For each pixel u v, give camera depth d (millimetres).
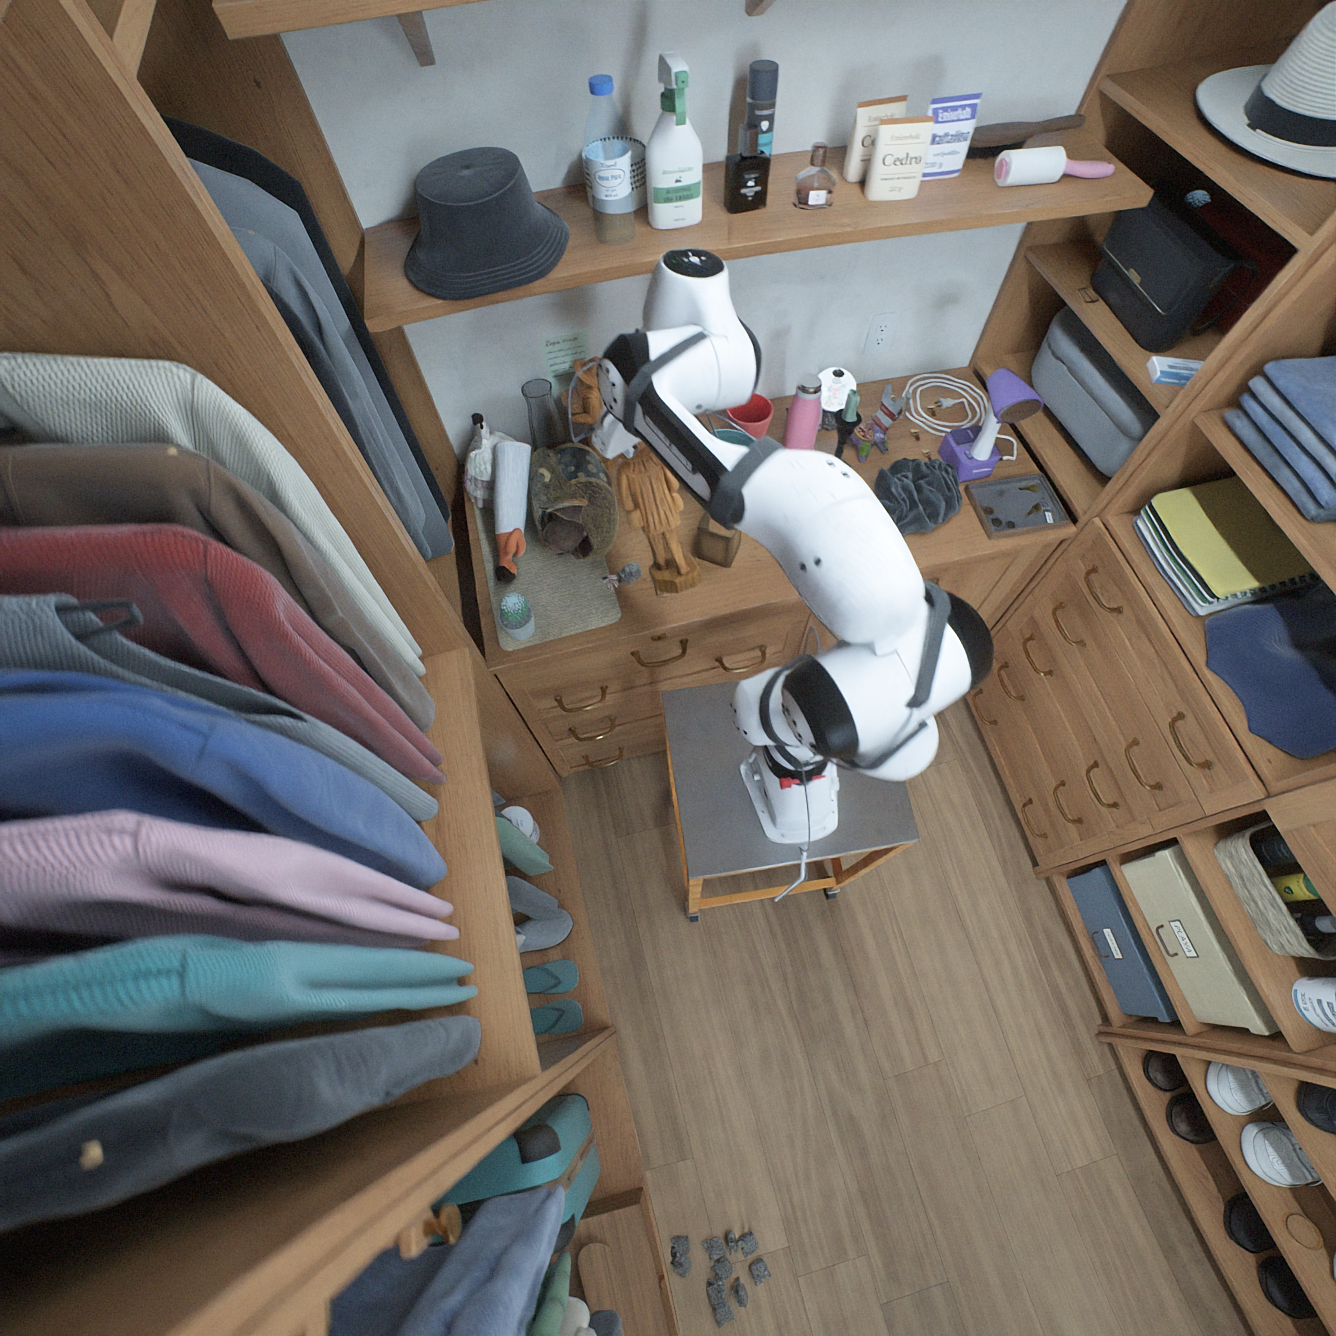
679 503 1058
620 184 882
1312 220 854
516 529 1350
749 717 931
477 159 877
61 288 499
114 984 335
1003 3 954
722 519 638
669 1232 1591
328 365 832
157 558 476
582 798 2124
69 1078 657
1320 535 956
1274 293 887
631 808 2105
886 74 1005
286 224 833
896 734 623
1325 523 966
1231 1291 1495
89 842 348
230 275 527
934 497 1387
